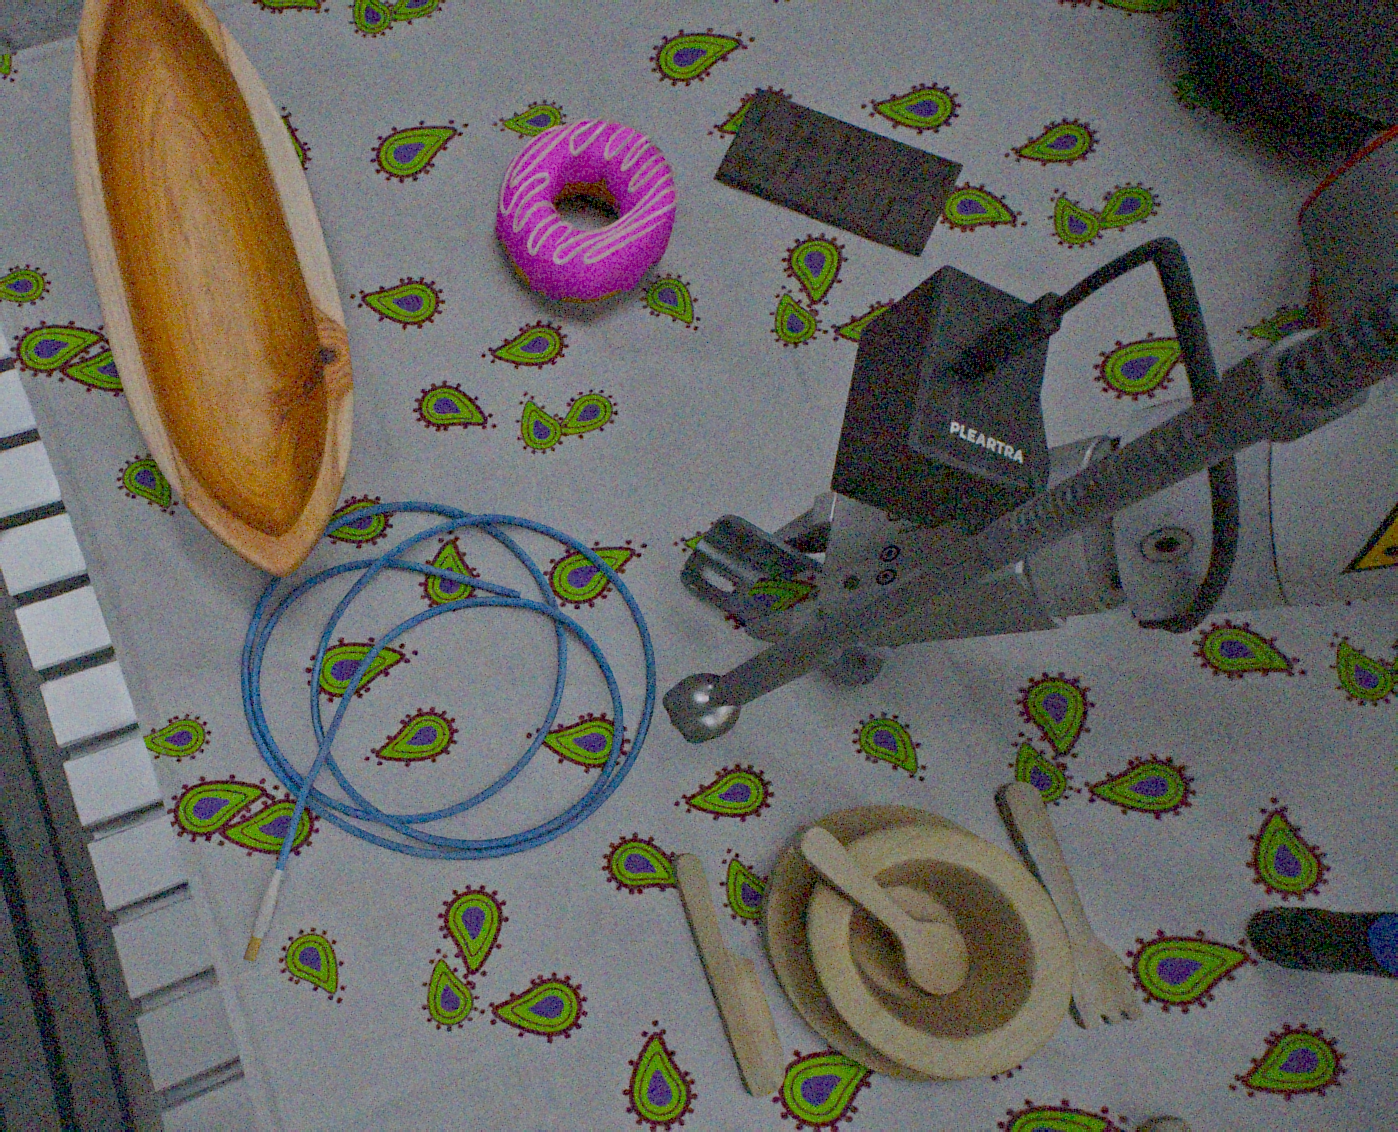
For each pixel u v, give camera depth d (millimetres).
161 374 420
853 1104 384
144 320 425
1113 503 171
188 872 402
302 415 422
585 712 420
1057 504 179
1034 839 402
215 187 458
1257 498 258
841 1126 382
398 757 414
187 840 405
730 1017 384
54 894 881
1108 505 171
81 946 961
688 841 407
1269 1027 394
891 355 266
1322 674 426
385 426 451
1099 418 453
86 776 412
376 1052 386
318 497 386
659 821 409
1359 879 407
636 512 442
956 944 377
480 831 407
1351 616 432
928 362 251
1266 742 419
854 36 499
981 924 380
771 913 388
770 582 435
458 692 421
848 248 473
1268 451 256
